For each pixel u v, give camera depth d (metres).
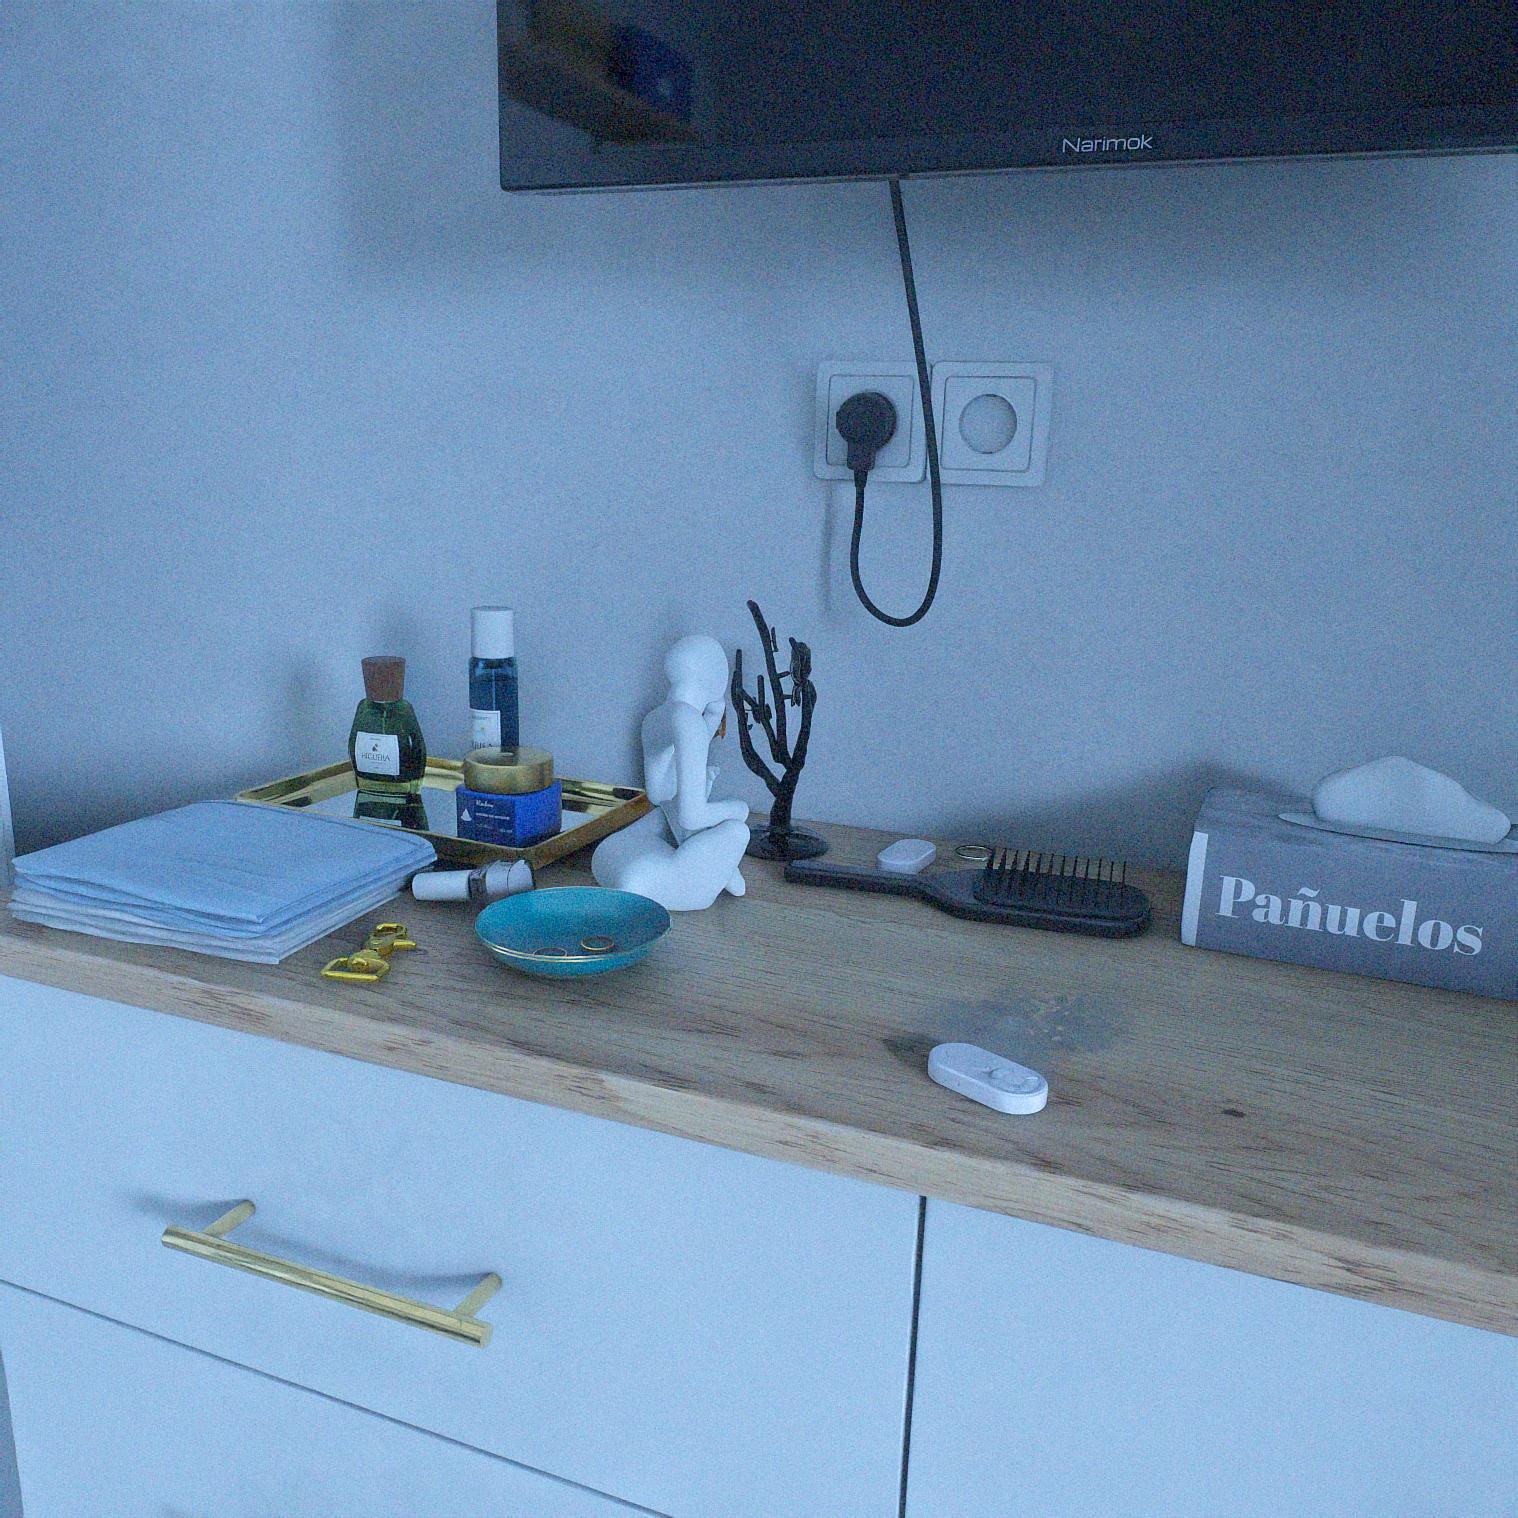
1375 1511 0.521
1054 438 0.893
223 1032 0.704
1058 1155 0.543
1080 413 0.883
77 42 1.122
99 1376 0.811
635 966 0.723
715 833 0.792
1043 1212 0.533
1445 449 0.808
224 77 1.075
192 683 1.232
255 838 0.819
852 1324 0.594
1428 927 0.717
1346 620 0.850
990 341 0.895
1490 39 0.593
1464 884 0.705
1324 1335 0.513
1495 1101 0.599
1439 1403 0.502
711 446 0.987
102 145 1.135
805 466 0.963
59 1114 0.770
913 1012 0.675
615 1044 0.630
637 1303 0.639
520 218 1.004
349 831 0.838
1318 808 0.782
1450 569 0.822
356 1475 0.743
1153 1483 0.555
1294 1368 0.521
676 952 0.744
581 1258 0.646
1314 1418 0.522
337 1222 0.704
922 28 0.682
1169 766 0.913
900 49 0.688
